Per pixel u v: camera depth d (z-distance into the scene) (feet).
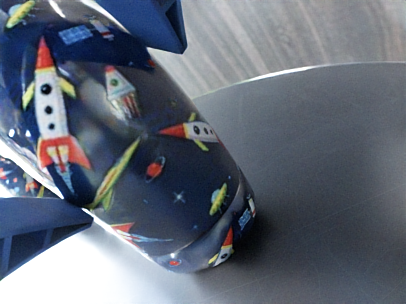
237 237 0.332
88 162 0.190
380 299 0.241
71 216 0.220
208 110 0.749
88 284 0.652
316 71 0.508
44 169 0.189
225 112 0.660
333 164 0.347
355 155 0.328
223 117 0.648
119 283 0.550
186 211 0.269
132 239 0.301
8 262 0.169
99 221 0.277
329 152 0.361
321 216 0.325
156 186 0.233
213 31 0.541
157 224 0.272
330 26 0.360
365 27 0.307
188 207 0.266
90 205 0.242
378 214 0.275
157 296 0.453
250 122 0.546
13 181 0.853
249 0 0.374
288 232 0.347
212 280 0.392
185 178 0.241
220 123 0.636
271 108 0.527
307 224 0.334
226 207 0.295
